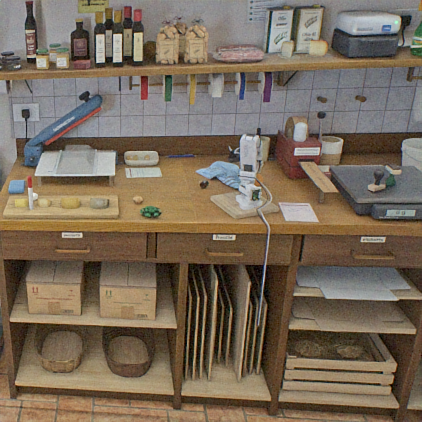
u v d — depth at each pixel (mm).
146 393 2416
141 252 2081
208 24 2367
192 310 2365
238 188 2224
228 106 2478
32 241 2134
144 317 2248
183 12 2364
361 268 2194
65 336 2696
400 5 2228
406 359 2138
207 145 2552
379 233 1900
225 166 2299
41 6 2444
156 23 2398
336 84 2371
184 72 2198
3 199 2282
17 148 2702
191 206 2108
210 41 2393
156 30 2409
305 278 2152
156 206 2128
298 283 2121
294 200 2095
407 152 2211
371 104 2381
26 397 2498
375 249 1935
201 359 2348
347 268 2200
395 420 2226
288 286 2064
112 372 2457
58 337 2692
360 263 1964
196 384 2364
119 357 2536
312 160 2226
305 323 2139
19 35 2508
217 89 2286
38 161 2565
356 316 2151
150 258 2108
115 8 2400
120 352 2566
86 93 2429
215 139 2535
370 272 2166
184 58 2241
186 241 2034
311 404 2305
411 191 1930
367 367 2195
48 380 2445
